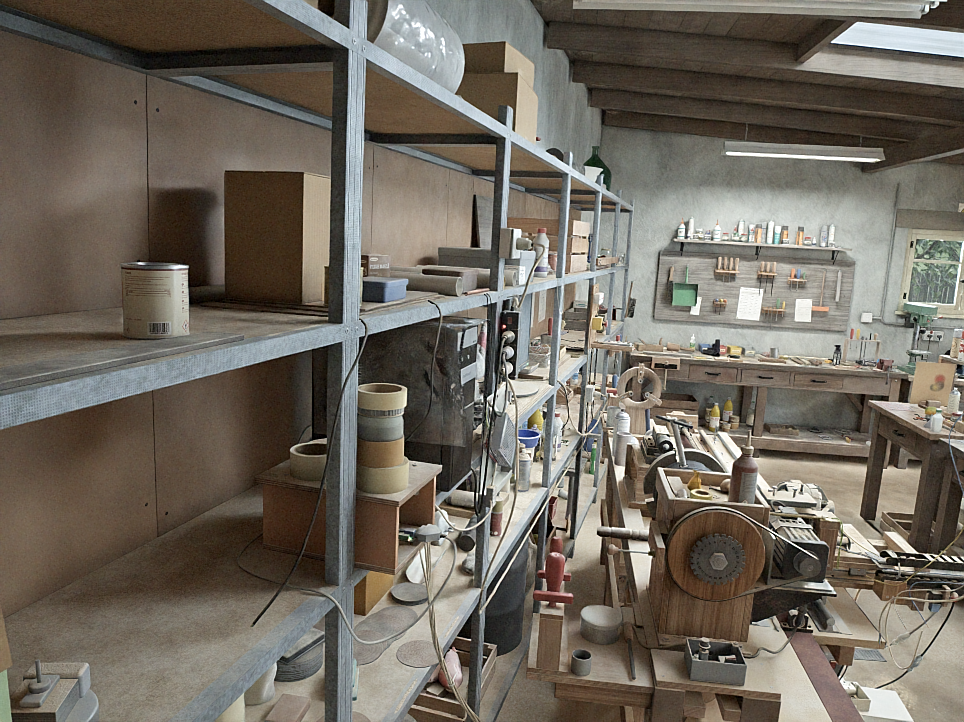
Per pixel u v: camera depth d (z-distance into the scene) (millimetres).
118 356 740
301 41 1089
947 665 3185
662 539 1674
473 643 2221
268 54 1158
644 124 6495
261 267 1335
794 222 6516
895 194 6360
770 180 6485
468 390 1759
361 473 1277
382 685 1686
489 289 2021
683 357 6303
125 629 1060
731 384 6264
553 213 4718
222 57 1184
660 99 5649
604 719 2573
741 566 1635
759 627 1962
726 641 1719
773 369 6195
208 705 900
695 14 3663
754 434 6335
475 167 2934
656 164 6596
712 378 6275
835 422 6753
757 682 1561
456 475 1730
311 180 1312
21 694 813
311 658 1698
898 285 6481
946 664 3193
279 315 1230
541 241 2929
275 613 1133
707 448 3700
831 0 2351
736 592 1666
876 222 6420
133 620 1086
